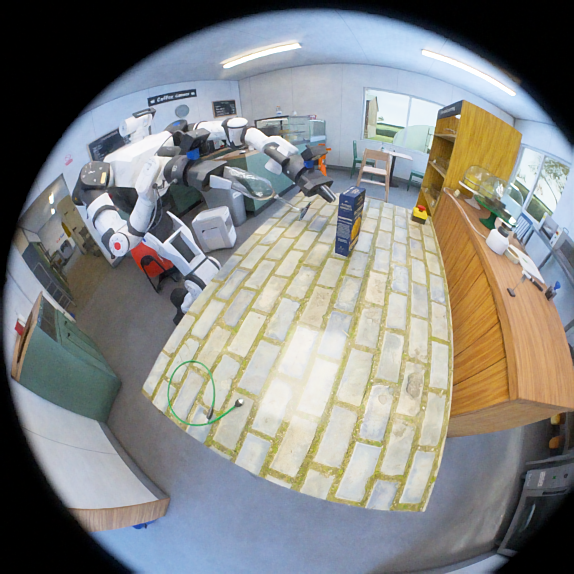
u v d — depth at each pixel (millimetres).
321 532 612
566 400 156
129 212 424
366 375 393
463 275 631
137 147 241
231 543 511
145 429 880
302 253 611
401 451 298
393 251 624
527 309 334
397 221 757
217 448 303
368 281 540
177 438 891
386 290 522
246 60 896
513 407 272
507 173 536
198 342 436
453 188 880
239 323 467
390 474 273
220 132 435
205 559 365
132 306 1507
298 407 358
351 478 276
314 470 288
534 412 253
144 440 831
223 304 501
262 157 1801
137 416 922
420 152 2675
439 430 312
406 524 585
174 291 1102
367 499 247
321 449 311
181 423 323
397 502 235
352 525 632
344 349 427
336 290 521
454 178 818
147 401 1001
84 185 149
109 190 301
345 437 323
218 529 564
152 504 458
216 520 605
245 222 2219
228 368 402
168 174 289
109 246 329
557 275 965
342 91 1965
